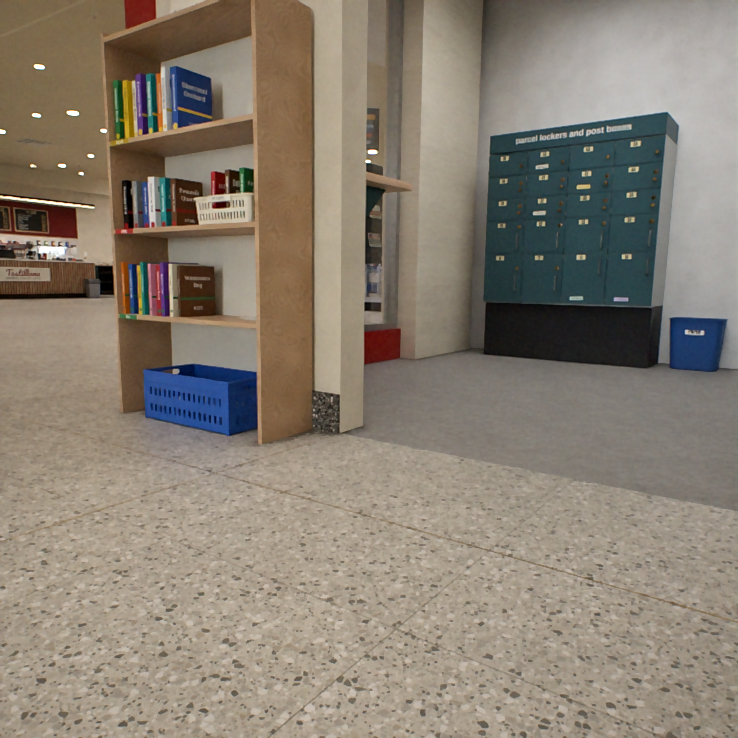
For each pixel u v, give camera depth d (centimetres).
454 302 488.8
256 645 96.9
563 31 457.8
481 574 121.1
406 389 324.2
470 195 493.6
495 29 487.0
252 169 216.2
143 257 261.2
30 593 112.1
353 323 230.4
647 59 428.1
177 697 84.9
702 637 101.1
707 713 83.4
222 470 184.0
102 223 1855.7
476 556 128.9
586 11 447.3
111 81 242.6
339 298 223.0
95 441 214.7
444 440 221.8
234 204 212.6
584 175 420.2
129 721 80.3
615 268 415.4
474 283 521.6
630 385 346.4
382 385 335.5
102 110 1065.9
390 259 444.5
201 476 178.3
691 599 113.0
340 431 230.2
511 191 450.9
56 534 137.5
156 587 114.5
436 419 255.2
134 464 189.0
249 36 229.4
